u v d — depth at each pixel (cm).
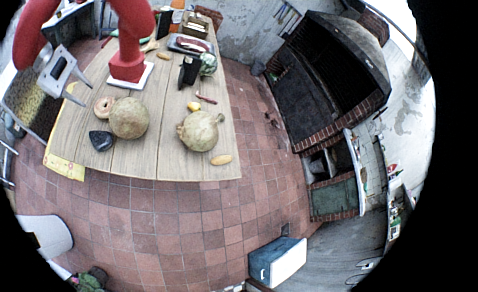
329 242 55.4
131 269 33.1
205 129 34.4
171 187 92.3
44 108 34.3
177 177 35.3
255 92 211.1
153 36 68.7
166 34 72.8
